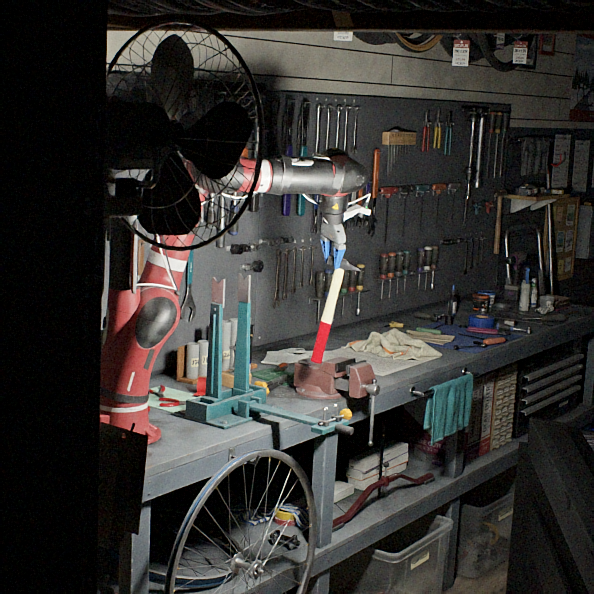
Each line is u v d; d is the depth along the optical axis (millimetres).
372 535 3640
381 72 4381
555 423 3826
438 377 3840
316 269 4166
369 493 3706
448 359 3961
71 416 1393
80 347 1389
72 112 1325
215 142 1580
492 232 5353
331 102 4095
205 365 3508
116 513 1607
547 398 4858
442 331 4437
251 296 3862
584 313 5000
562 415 5036
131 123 1508
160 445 2838
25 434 1335
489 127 5143
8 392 1304
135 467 1626
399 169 4559
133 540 2697
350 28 1702
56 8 1282
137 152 1522
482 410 4353
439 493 4001
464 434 4129
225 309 3754
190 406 3062
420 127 4651
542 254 5924
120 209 1541
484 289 5367
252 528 3542
